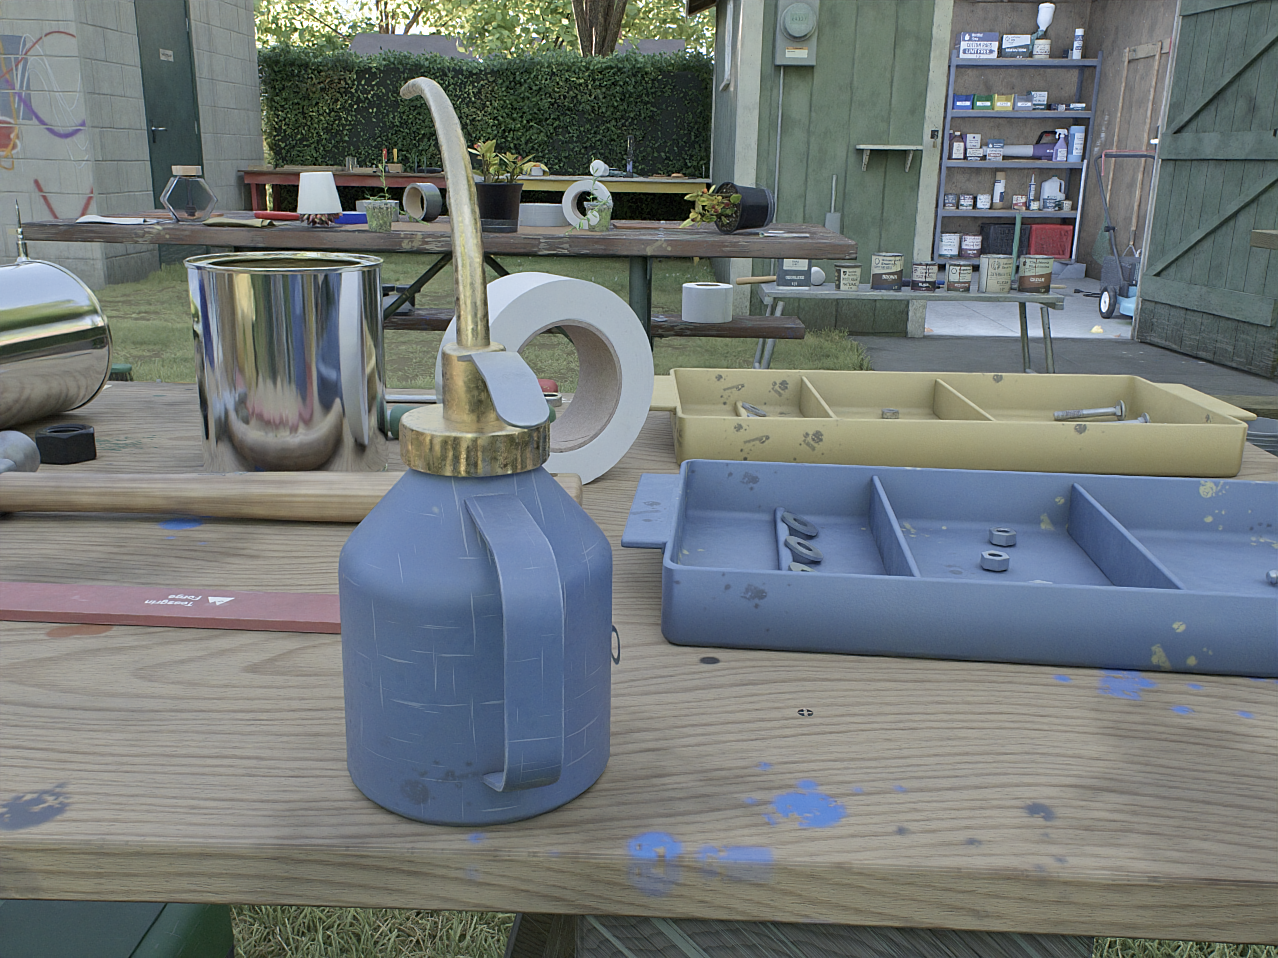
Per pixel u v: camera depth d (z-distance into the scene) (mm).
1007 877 303
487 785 312
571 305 613
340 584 321
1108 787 344
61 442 662
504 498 308
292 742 361
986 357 5700
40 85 7276
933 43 5901
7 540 539
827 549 538
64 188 7435
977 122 10100
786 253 2536
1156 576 451
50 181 7426
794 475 574
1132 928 306
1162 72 8350
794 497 577
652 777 344
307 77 10334
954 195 9869
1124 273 7537
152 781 338
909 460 679
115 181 7711
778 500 578
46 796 330
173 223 2685
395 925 1407
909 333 6284
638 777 344
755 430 674
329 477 564
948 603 420
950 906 306
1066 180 10198
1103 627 418
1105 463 680
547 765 279
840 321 6299
